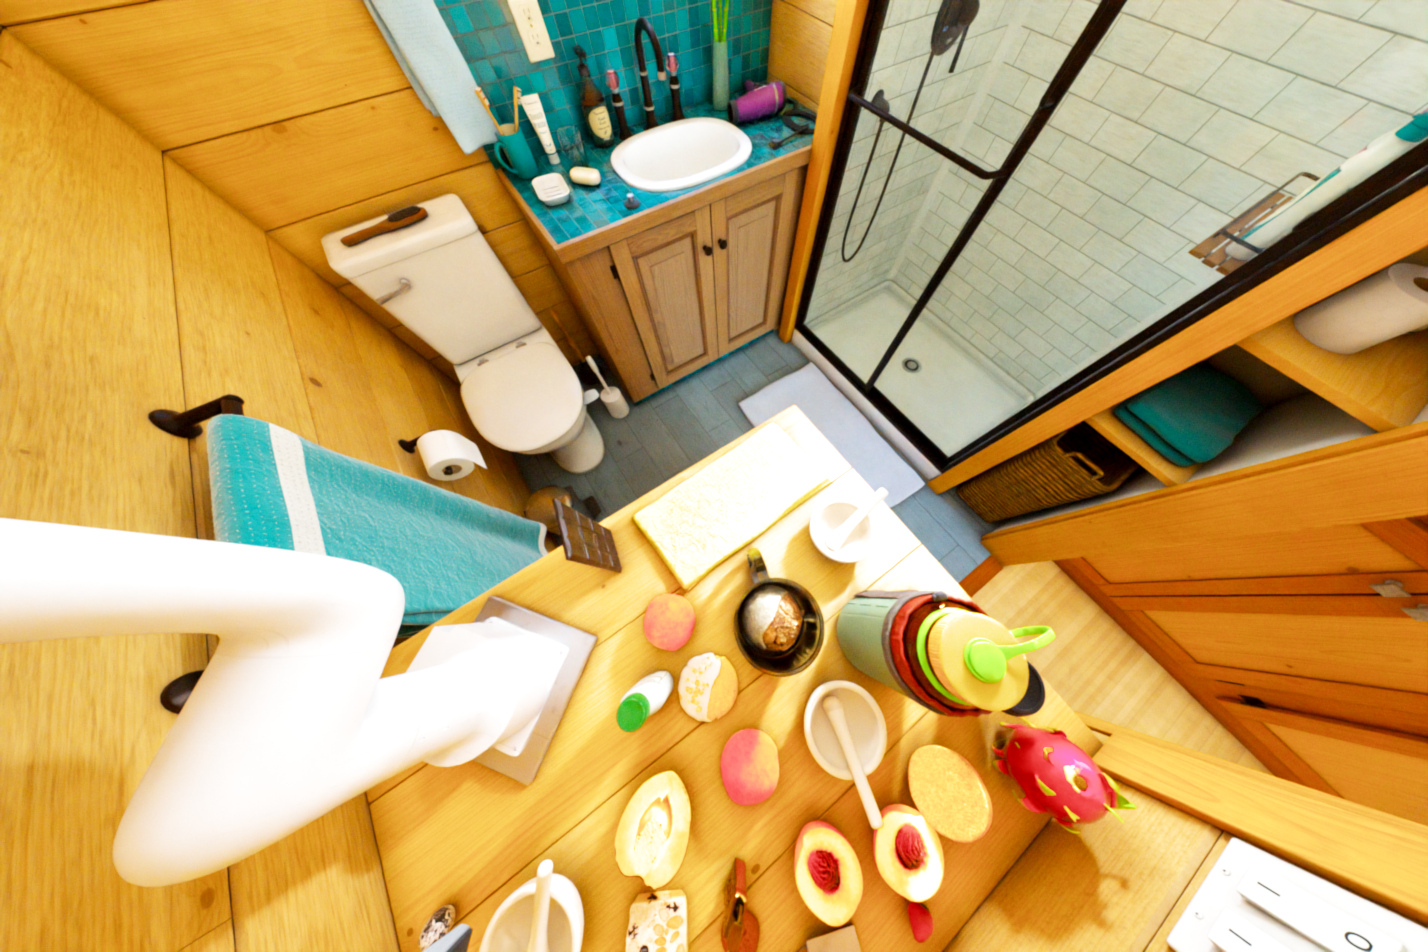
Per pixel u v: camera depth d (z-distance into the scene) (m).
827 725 0.415
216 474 0.392
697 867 0.372
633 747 0.413
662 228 1.004
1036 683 0.351
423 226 0.920
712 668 0.434
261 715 0.188
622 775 0.402
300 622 0.196
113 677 0.292
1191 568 0.984
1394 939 0.210
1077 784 0.306
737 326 1.578
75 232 0.469
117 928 0.236
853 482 0.548
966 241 0.895
